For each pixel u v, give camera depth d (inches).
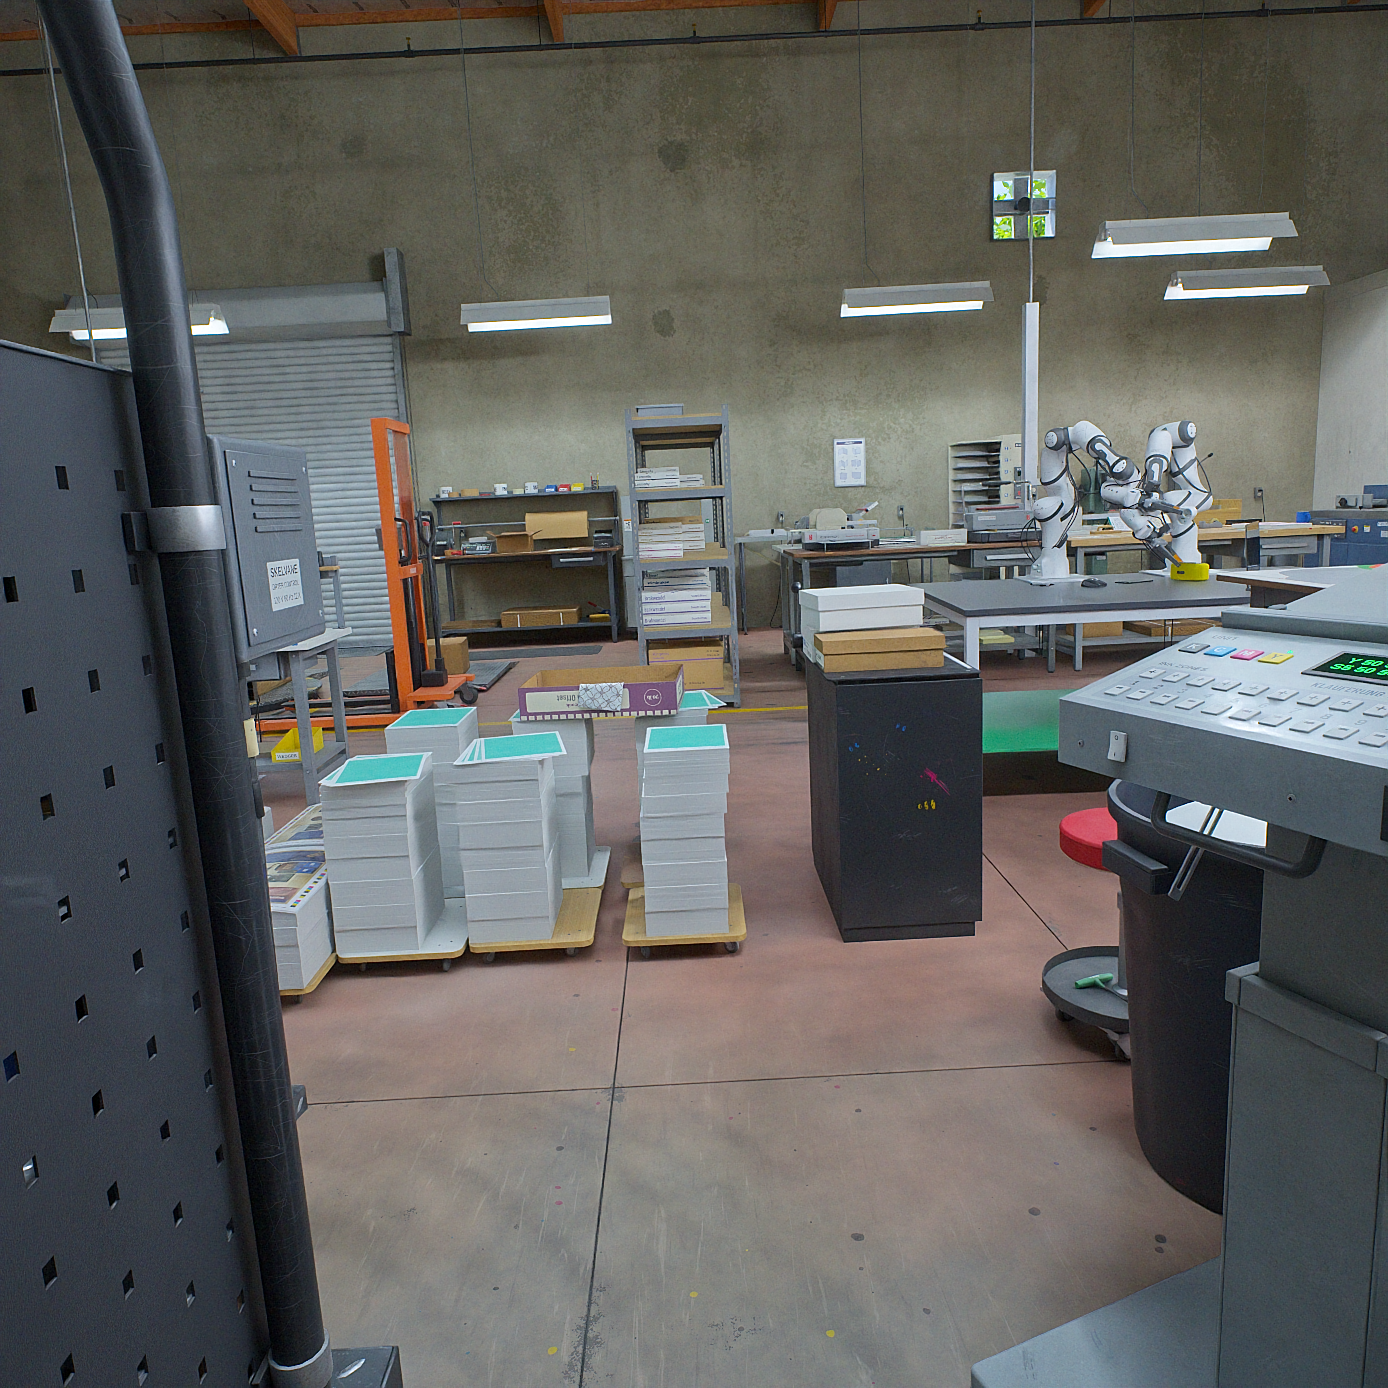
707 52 372.49
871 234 384.51
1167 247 275.18
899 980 104.62
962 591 181.77
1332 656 43.73
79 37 22.00
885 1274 65.16
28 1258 20.06
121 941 23.85
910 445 398.58
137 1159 24.05
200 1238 26.79
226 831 26.73
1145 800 78.63
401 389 388.52
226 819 26.68
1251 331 392.89
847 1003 100.40
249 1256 29.55
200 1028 27.37
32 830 20.86
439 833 128.10
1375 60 376.41
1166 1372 53.73
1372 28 374.46
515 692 286.56
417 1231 71.27
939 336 391.46
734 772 189.12
